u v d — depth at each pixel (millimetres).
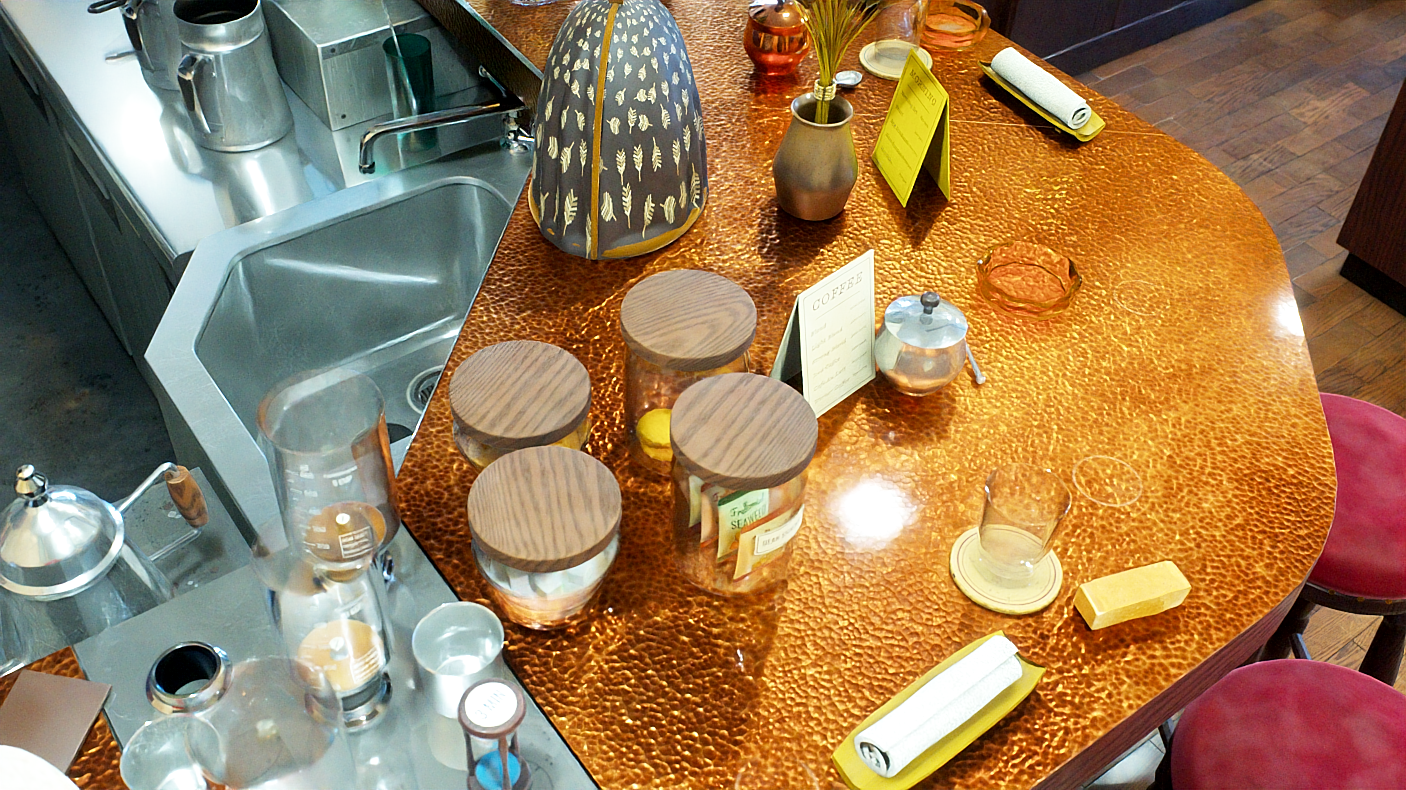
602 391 1234
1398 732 1391
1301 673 1450
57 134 2256
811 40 1630
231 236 1718
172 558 1371
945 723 958
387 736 969
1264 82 3703
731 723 988
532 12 1730
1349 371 2856
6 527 1128
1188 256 1413
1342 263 3127
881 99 1612
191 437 1493
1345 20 3990
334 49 1849
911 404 1237
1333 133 3531
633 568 1087
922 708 955
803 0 1237
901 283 1363
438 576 1074
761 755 970
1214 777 1356
